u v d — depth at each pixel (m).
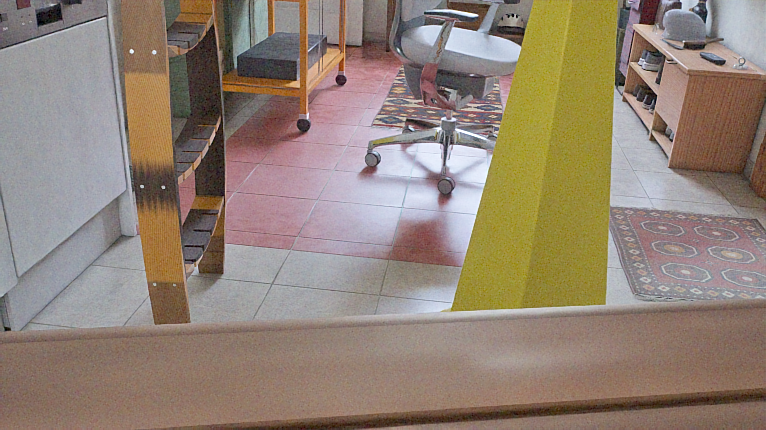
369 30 5.622
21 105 1.706
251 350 0.115
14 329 1.831
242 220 2.531
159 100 1.466
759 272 2.328
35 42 1.738
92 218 2.172
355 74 4.639
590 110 1.401
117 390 0.104
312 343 0.117
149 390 0.104
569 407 0.107
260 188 2.807
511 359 0.115
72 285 2.074
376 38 5.634
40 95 1.779
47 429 0.096
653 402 0.109
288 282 2.146
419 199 2.777
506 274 1.527
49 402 0.101
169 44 1.553
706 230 2.615
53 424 0.097
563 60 1.336
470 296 1.661
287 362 0.112
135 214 2.536
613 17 1.354
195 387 0.105
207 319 1.943
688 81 3.071
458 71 2.773
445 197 2.808
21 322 1.856
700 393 0.110
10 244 1.724
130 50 1.435
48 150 1.837
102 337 0.116
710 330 0.126
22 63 1.695
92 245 2.187
